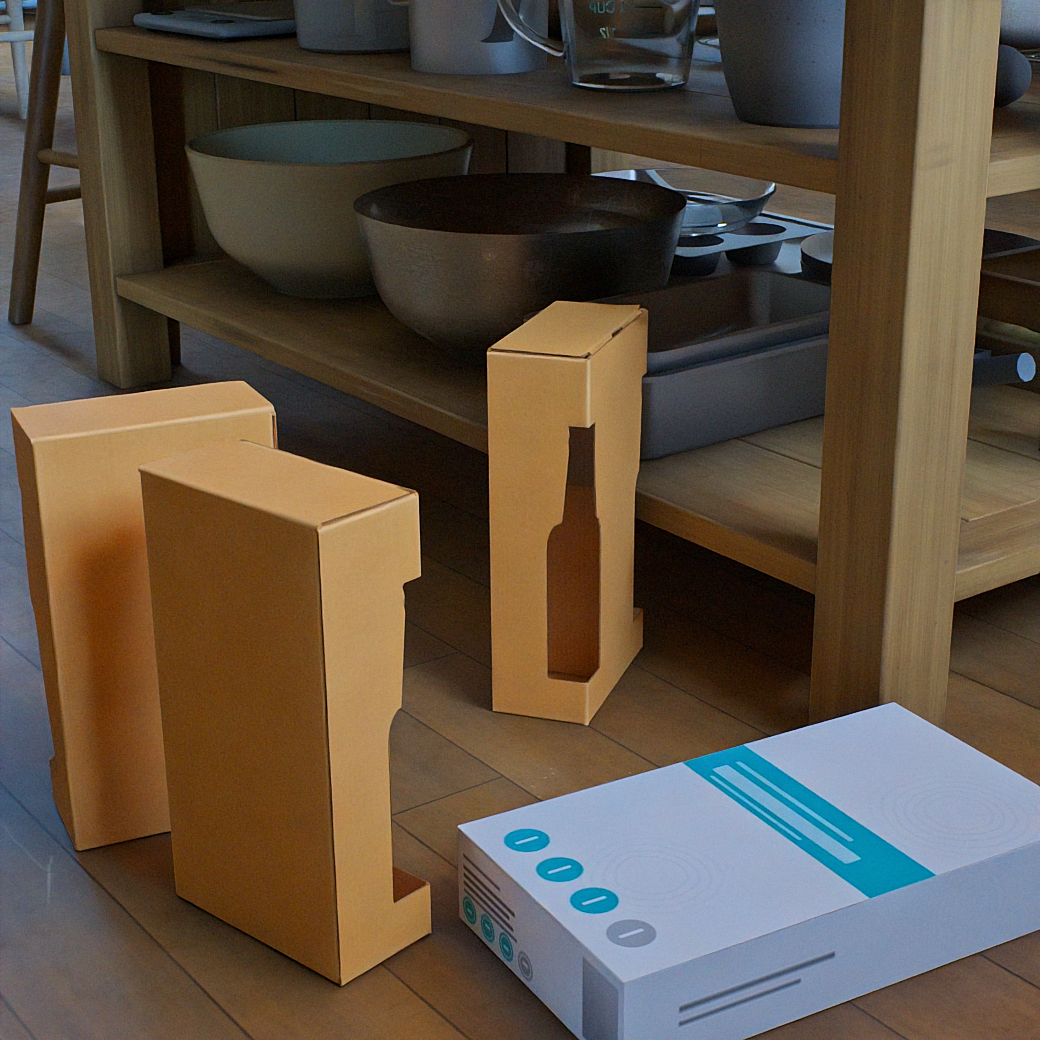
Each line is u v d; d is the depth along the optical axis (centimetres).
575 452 126.9
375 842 91.1
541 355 111.3
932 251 100.9
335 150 192.3
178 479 89.5
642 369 121.9
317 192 167.7
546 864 92.1
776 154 107.3
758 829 95.2
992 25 98.7
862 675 110.2
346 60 152.1
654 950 84.9
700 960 84.5
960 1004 90.2
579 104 125.8
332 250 171.0
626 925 86.9
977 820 95.8
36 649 130.7
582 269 144.8
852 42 100.0
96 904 99.3
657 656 128.7
